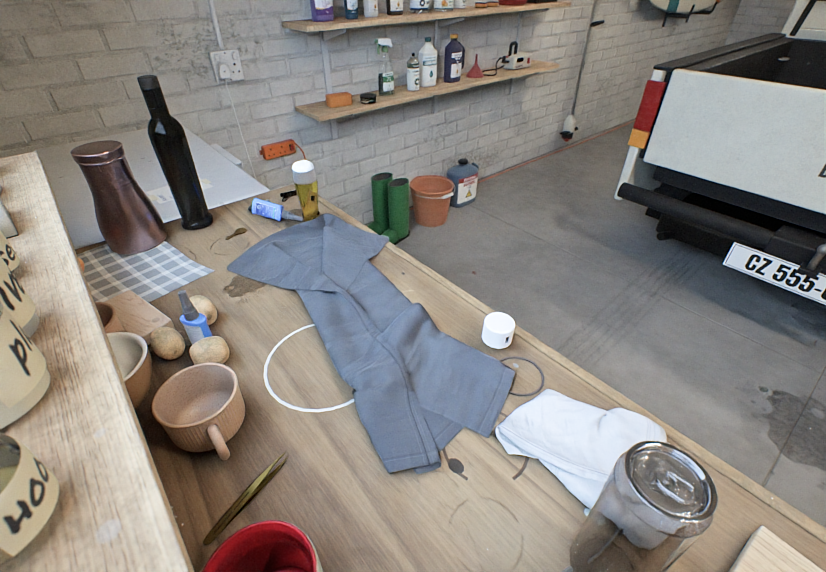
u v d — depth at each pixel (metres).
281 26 1.882
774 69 2.529
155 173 1.303
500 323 0.608
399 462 0.477
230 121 1.928
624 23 3.615
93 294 0.744
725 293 2.163
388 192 2.387
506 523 0.438
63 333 0.375
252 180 1.257
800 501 1.330
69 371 0.340
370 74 2.277
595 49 3.516
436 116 2.721
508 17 2.729
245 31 1.800
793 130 1.550
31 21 1.388
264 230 0.922
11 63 1.402
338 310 0.689
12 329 0.290
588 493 0.442
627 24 3.652
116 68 1.582
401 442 0.496
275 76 1.965
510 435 0.499
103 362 0.347
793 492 1.352
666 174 1.984
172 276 0.786
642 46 3.985
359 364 0.585
